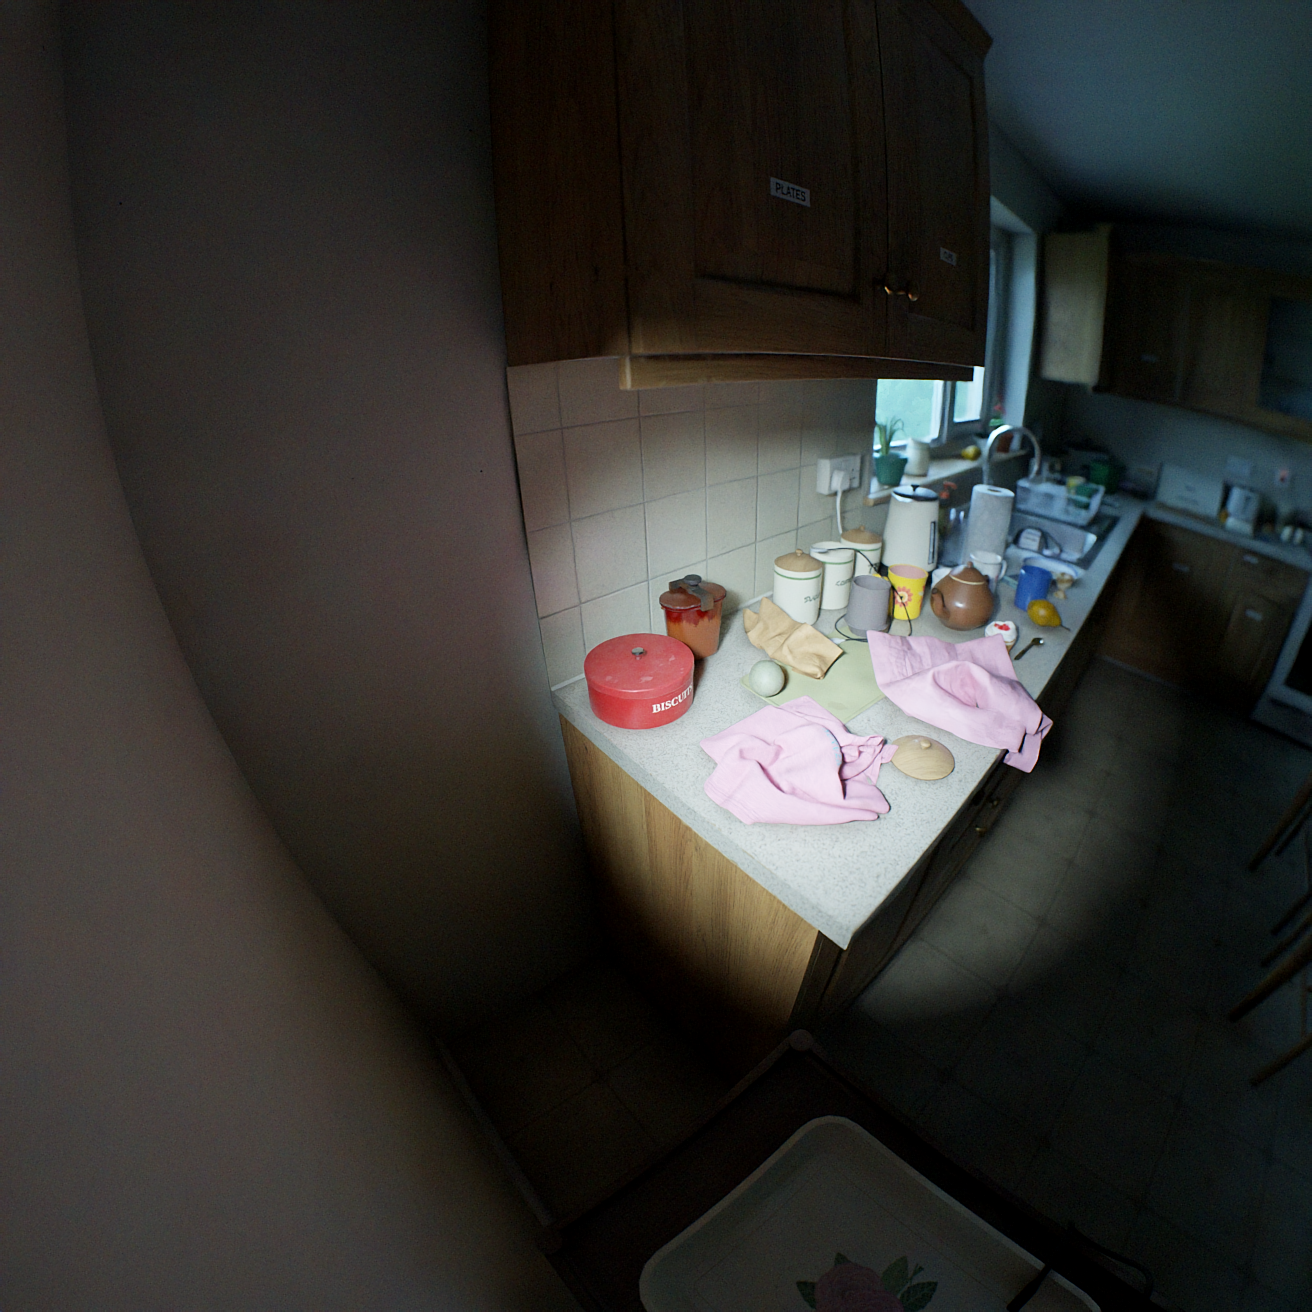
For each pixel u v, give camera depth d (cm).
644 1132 92.5
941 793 67.1
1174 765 172.4
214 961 29.2
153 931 23.0
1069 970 112.0
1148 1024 90.3
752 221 49.8
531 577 85.3
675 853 77.6
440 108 49.2
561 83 41.0
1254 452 182.7
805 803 63.6
